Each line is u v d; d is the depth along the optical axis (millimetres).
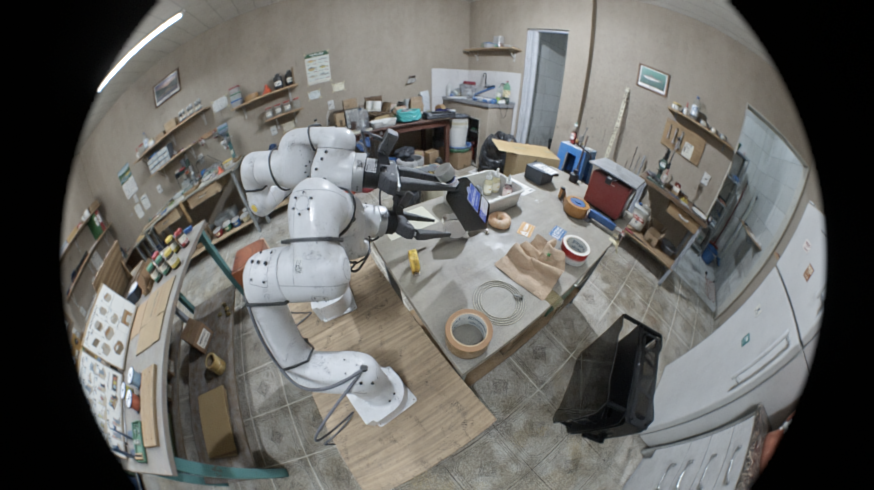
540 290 557
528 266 599
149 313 354
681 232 1383
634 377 592
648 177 1312
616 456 648
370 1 1357
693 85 616
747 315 306
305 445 754
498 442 848
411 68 2336
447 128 2546
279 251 237
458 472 740
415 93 2636
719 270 1432
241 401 825
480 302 536
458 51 2435
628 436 713
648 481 342
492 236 715
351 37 1638
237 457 447
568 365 1122
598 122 1760
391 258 642
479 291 562
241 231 2070
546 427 876
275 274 222
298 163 341
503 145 1917
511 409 972
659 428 542
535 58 1856
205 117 1148
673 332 1144
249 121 1601
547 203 882
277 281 223
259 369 1016
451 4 1785
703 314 1187
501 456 791
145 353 236
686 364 689
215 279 1509
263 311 238
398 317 693
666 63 726
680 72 657
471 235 717
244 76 1204
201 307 1034
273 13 854
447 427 459
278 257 231
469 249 671
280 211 2329
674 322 1208
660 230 1572
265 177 341
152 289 452
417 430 451
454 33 2182
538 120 3015
